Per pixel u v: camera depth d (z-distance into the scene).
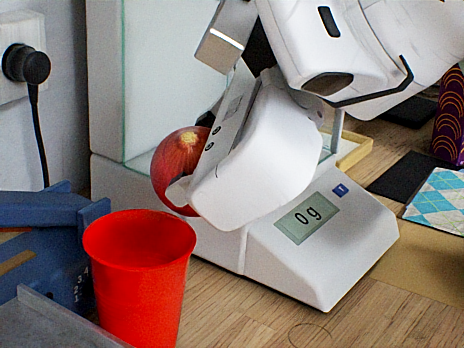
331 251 0.766
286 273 0.733
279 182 0.431
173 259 0.640
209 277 0.782
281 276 0.739
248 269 0.763
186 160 0.525
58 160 0.891
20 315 0.587
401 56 0.414
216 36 0.432
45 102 0.842
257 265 0.753
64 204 0.657
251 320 0.720
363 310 0.747
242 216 0.446
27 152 0.843
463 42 0.406
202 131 0.542
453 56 0.420
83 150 0.925
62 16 0.822
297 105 0.485
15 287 0.622
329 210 0.816
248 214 0.444
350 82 0.417
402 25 0.408
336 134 0.873
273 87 0.453
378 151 1.107
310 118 0.491
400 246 0.862
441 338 0.714
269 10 0.404
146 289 0.569
